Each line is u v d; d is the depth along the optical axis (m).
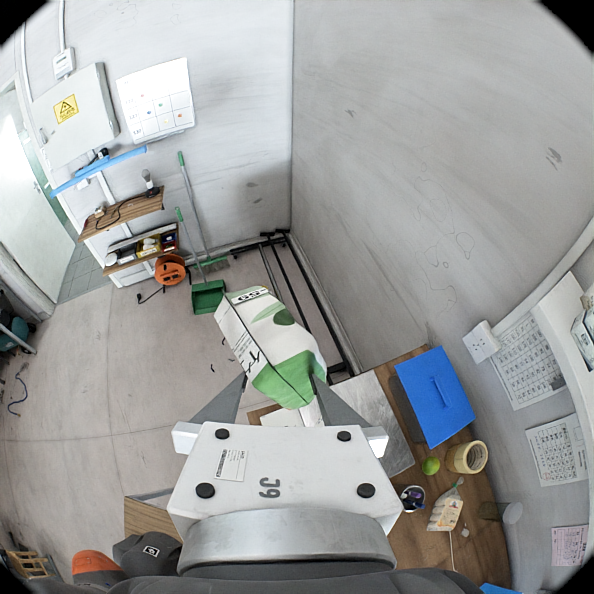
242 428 0.095
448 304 0.633
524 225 0.328
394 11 0.275
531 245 0.325
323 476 0.069
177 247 1.466
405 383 0.576
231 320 0.212
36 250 1.439
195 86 0.902
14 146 0.795
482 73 0.231
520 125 0.231
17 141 0.814
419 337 0.812
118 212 1.171
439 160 0.488
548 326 0.182
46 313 1.613
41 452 0.949
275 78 1.007
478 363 0.516
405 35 0.322
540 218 0.284
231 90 0.999
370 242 0.966
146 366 1.483
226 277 1.916
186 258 1.918
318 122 0.998
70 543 0.558
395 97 0.510
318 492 0.062
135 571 0.265
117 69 0.598
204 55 0.757
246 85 1.000
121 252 1.448
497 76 0.203
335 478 0.068
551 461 0.262
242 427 0.096
